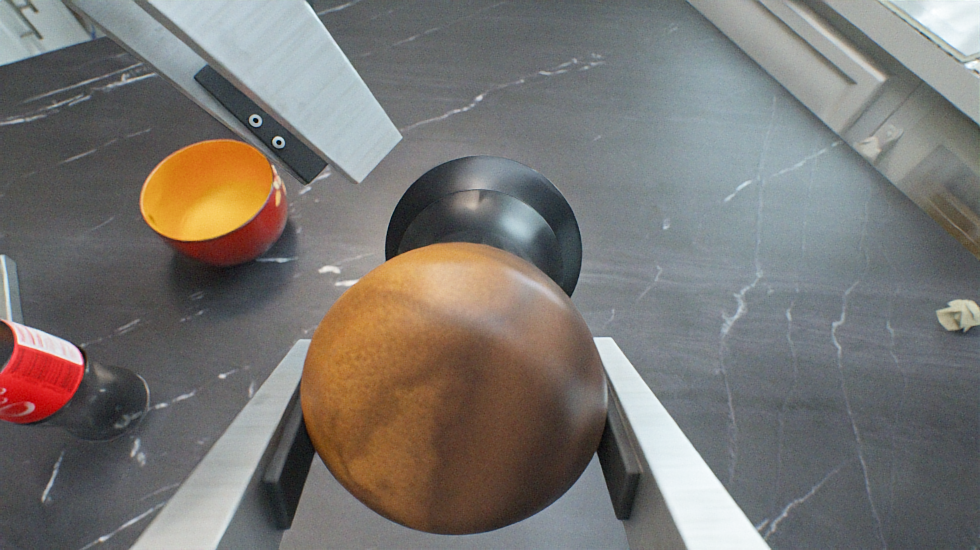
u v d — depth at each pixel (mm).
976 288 490
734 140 573
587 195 533
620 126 580
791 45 687
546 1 683
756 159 561
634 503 74
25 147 550
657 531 65
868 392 440
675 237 511
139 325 457
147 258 489
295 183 534
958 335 466
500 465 71
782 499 398
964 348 461
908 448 418
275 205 442
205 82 110
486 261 71
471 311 66
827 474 408
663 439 72
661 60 633
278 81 76
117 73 605
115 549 374
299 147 121
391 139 88
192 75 110
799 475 407
